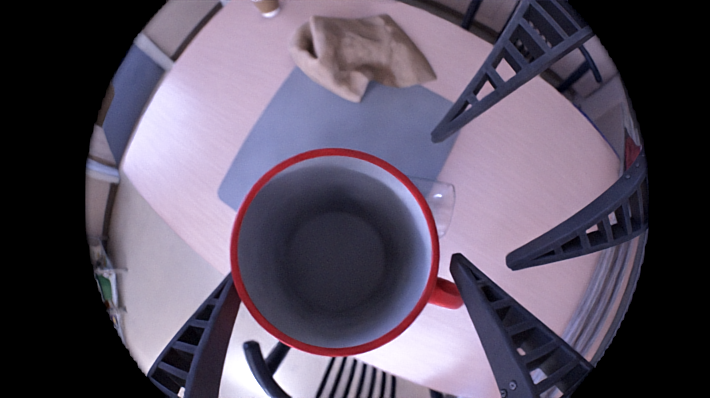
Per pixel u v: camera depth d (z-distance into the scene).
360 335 0.090
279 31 0.452
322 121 0.424
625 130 0.377
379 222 0.161
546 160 0.411
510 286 0.390
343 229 0.180
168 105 0.444
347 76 0.419
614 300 0.341
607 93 0.752
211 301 0.075
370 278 0.172
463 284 0.088
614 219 0.381
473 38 0.440
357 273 0.172
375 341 0.079
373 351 0.385
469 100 0.076
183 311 1.102
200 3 1.055
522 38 0.066
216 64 0.449
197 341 0.065
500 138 0.417
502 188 0.408
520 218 0.402
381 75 0.412
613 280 0.349
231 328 0.076
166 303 1.107
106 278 0.927
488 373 0.373
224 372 1.062
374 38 0.411
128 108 1.262
